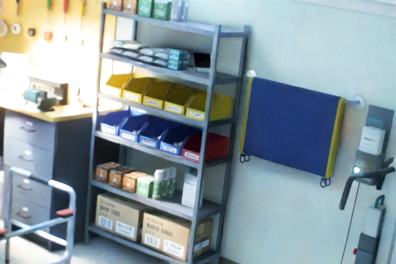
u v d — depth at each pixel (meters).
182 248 4.321
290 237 4.293
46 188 4.396
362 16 3.809
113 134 4.436
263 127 4.121
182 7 4.080
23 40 5.144
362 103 3.890
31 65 5.167
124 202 4.550
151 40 4.565
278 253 4.358
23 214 4.550
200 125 4.052
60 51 4.975
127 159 4.854
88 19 4.789
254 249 4.445
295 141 4.033
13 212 4.596
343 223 4.091
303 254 4.267
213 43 3.905
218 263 4.604
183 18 4.100
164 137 4.266
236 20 4.214
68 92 4.496
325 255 4.191
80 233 4.717
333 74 3.956
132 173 4.505
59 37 4.956
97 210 4.634
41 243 4.620
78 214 4.650
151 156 4.739
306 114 3.966
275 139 4.097
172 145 4.212
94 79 4.858
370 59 3.829
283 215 4.290
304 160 4.026
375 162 3.817
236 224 4.482
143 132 4.341
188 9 4.376
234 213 4.474
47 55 5.047
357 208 4.028
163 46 4.525
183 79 4.491
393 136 3.841
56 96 4.488
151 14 4.134
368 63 3.839
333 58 3.939
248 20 4.173
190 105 4.127
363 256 3.304
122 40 4.363
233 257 4.540
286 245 4.318
